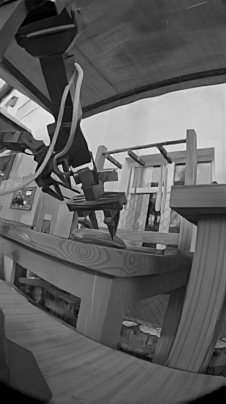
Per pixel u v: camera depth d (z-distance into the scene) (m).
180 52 1.043
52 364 0.164
